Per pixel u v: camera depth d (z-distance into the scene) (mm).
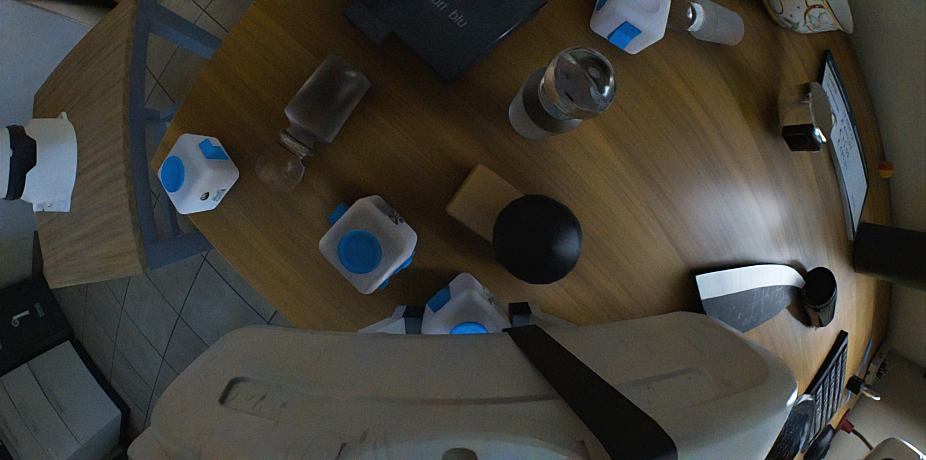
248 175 155
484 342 101
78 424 596
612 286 170
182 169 116
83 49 242
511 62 152
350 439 58
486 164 158
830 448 269
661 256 168
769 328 184
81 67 247
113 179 280
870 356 237
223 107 149
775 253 173
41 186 206
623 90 155
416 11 131
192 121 149
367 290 132
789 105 133
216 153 132
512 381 79
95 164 274
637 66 153
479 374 84
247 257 161
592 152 159
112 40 248
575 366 73
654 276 170
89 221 285
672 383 68
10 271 573
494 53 151
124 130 277
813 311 158
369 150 156
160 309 923
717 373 62
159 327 933
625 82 154
